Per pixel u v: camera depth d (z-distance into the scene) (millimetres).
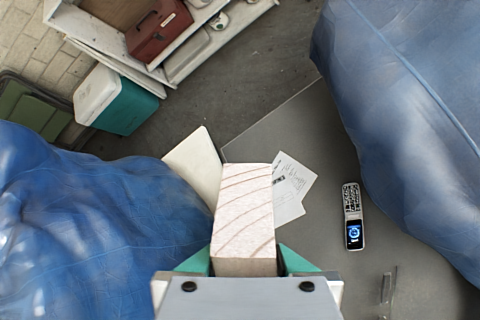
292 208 553
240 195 197
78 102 1674
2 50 1305
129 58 1513
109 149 2066
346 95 319
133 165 632
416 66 268
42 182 382
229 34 1641
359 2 318
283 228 556
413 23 281
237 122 1548
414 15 280
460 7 241
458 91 243
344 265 488
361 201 494
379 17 302
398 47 284
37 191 370
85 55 1626
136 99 1713
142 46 1484
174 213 546
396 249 451
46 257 320
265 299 108
